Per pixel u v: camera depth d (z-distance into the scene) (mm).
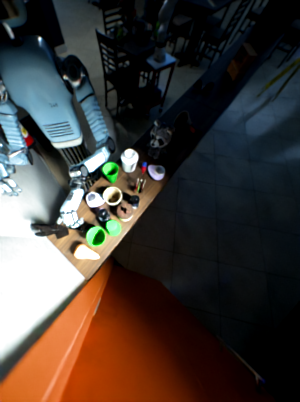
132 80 1942
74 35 3258
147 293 859
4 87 480
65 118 619
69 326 263
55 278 385
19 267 316
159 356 358
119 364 294
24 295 262
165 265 1472
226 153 1958
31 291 283
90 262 544
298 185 1755
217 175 1837
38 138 1775
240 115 2209
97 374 257
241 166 1876
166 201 1727
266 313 1304
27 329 214
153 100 2055
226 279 1411
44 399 153
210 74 942
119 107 2350
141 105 2353
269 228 1578
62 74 478
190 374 334
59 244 572
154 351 370
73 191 488
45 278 352
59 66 465
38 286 310
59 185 1773
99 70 2740
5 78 450
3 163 370
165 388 276
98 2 3578
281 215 1627
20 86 472
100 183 668
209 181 1809
